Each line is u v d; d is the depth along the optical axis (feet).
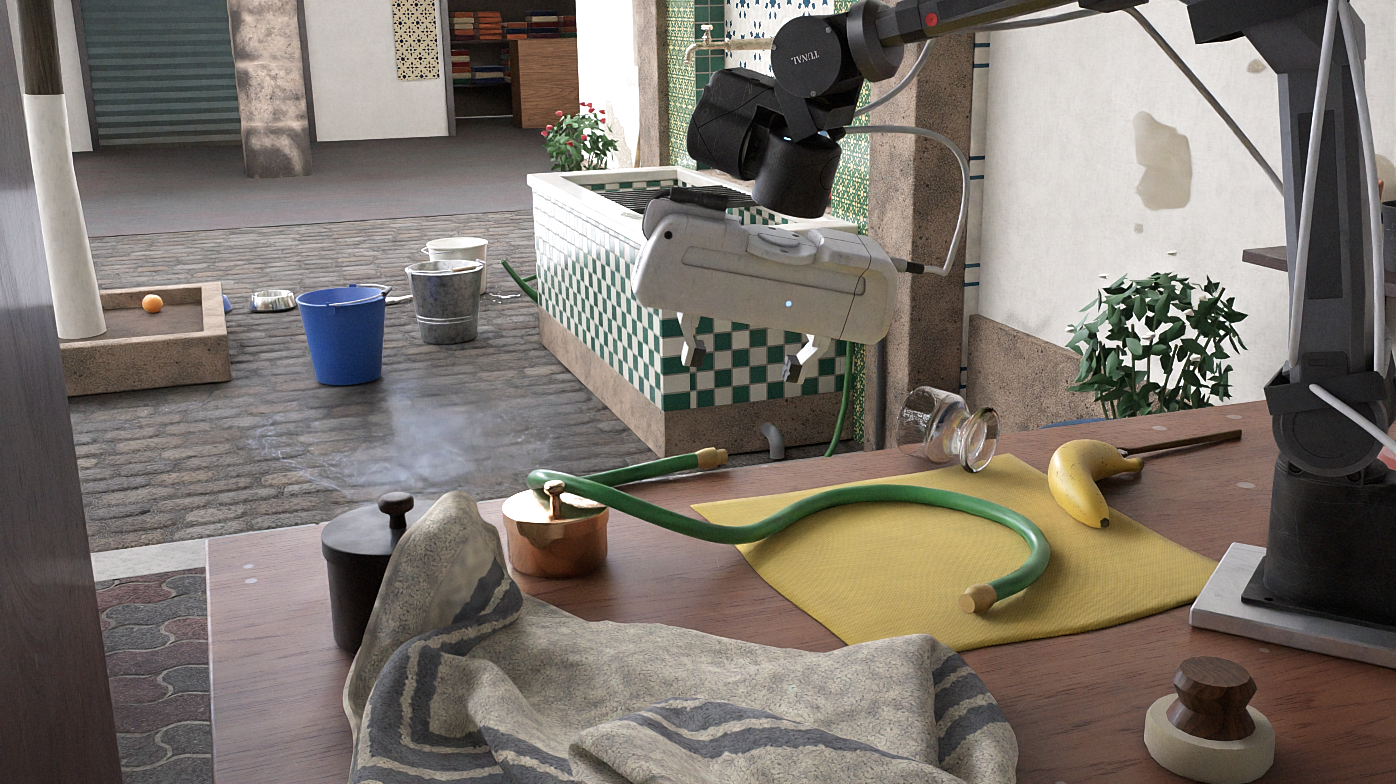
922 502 3.591
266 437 13.012
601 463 12.083
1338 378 2.693
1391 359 2.854
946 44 10.550
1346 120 2.639
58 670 2.188
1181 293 8.152
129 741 7.693
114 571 9.973
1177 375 8.987
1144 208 9.123
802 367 3.563
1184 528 3.428
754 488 3.749
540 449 12.502
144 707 8.052
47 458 2.330
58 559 2.326
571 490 3.255
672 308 3.411
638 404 12.637
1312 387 2.720
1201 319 7.524
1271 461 3.899
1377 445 2.700
